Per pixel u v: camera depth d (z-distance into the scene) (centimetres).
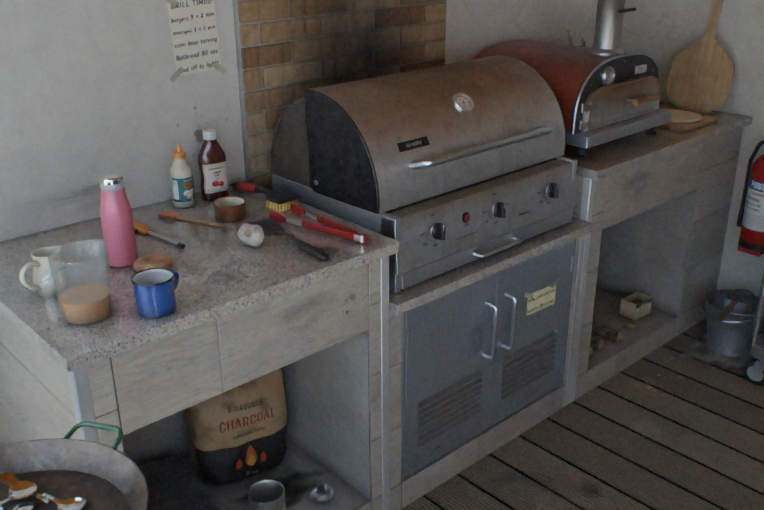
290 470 253.6
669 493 257.9
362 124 219.1
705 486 260.6
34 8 203.7
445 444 257.8
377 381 226.8
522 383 279.2
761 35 321.9
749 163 327.8
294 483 247.9
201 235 217.1
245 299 183.5
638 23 359.1
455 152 226.5
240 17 239.9
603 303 358.0
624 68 286.1
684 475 265.7
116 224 193.1
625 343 325.3
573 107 274.9
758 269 348.4
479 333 253.1
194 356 182.3
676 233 336.6
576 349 295.7
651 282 351.8
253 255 204.4
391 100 230.3
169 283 172.7
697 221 332.6
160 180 240.7
